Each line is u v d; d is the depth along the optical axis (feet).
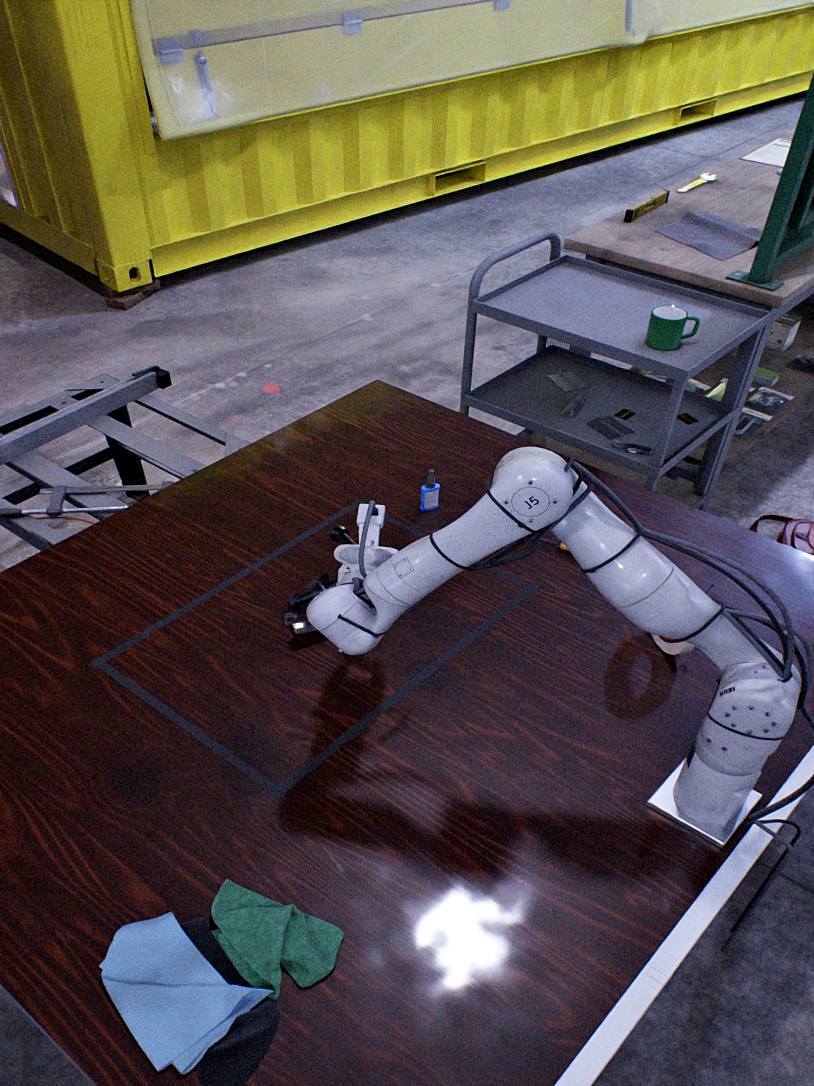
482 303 7.869
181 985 3.906
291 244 15.516
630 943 4.088
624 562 3.729
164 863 4.356
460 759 4.832
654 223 9.005
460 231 16.024
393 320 13.427
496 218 16.502
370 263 14.956
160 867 4.340
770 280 7.983
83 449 10.860
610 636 5.528
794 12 20.012
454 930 4.123
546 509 3.553
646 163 18.885
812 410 11.661
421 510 6.441
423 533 6.247
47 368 12.264
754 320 7.847
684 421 8.444
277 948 3.933
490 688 5.206
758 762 4.128
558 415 8.509
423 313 13.609
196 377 12.124
